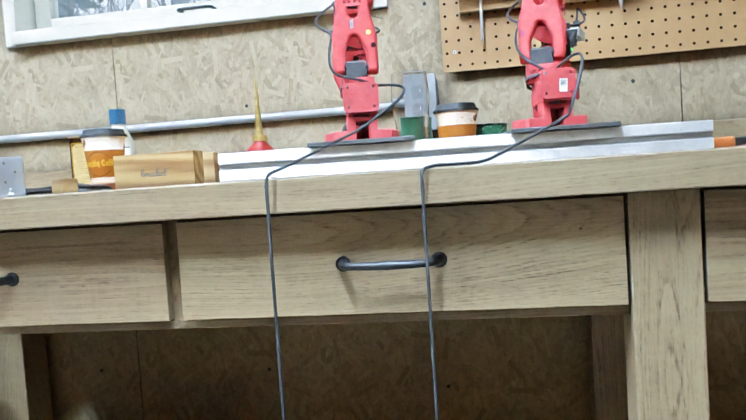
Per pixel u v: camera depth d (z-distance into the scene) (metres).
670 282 0.890
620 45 1.440
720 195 0.877
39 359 1.664
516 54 1.475
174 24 1.587
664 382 0.899
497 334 1.540
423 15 1.525
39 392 1.657
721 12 1.405
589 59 1.452
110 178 1.349
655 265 0.892
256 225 0.978
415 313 0.967
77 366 1.710
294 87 1.581
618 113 1.471
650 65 1.455
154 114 1.640
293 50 1.577
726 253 0.879
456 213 0.931
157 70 1.632
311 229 0.965
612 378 1.398
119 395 1.697
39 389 1.658
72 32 1.629
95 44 1.653
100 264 1.020
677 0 1.417
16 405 1.620
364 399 1.597
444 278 0.939
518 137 0.996
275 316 0.892
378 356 1.586
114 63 1.648
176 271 1.021
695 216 0.881
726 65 1.431
